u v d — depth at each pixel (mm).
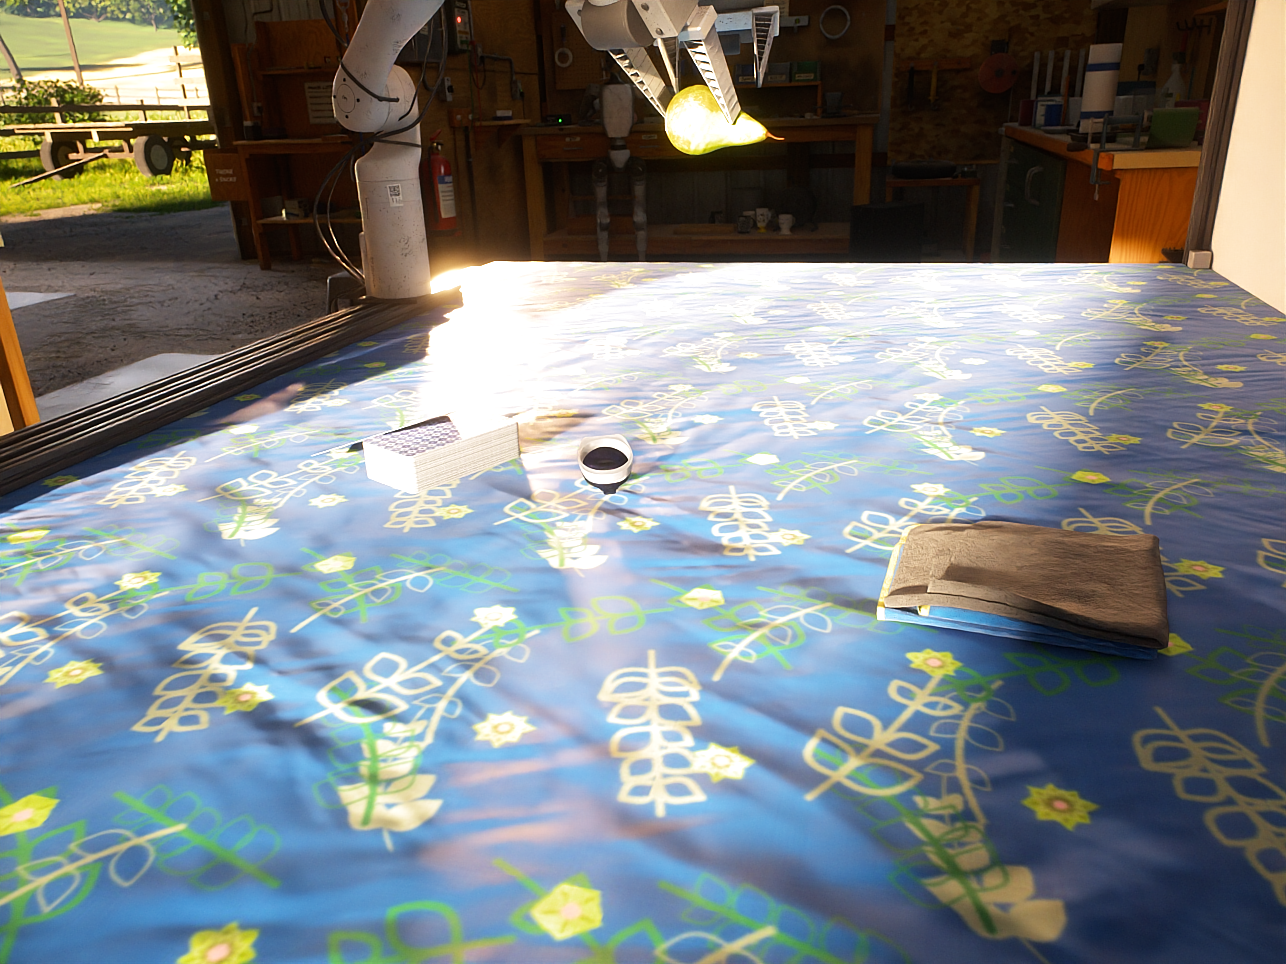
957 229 6524
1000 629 561
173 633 602
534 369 1175
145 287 6443
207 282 6562
